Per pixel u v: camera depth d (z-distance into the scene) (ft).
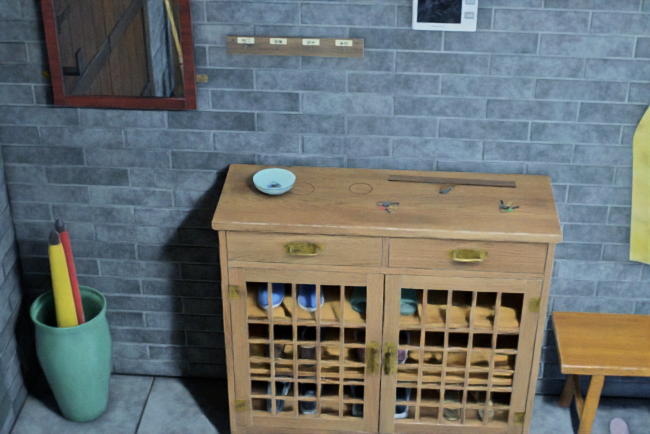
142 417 12.352
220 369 12.865
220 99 10.975
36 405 12.517
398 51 10.559
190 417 12.346
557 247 11.589
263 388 12.192
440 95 10.772
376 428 11.508
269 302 10.744
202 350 12.734
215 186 11.542
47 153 11.476
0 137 11.413
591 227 11.422
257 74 10.796
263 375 12.395
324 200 10.566
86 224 11.924
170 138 11.261
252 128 11.119
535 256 10.198
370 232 10.144
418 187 10.792
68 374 11.670
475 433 11.437
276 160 11.298
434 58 10.553
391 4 10.309
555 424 12.219
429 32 10.414
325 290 11.357
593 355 11.049
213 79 10.862
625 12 10.155
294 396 11.372
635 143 10.852
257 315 10.970
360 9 10.347
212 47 10.681
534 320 10.593
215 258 12.018
